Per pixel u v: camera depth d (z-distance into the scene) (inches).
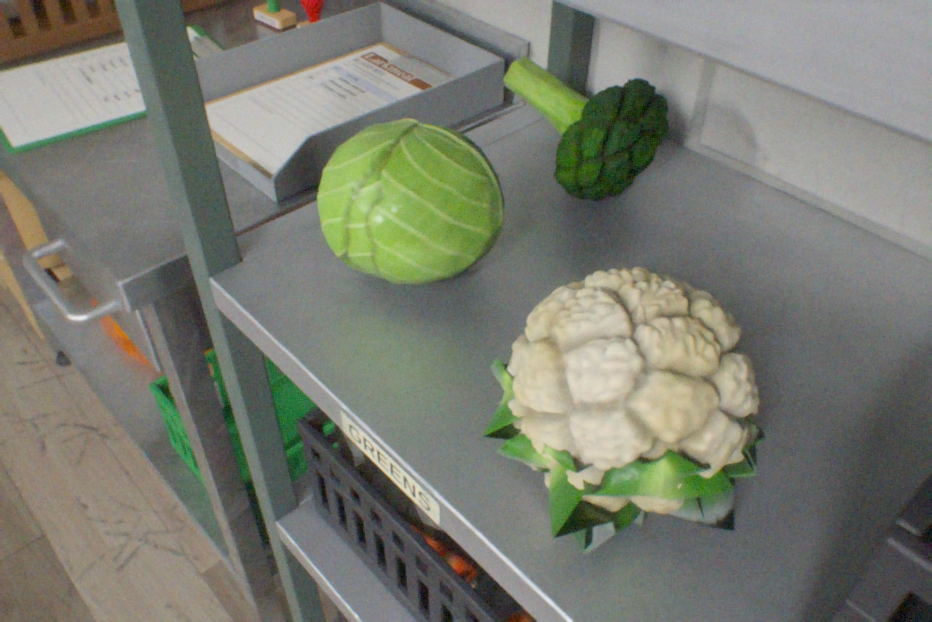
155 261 30.23
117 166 35.21
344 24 42.72
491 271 27.52
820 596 18.64
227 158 35.52
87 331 64.68
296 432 56.76
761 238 29.13
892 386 23.68
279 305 26.08
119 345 63.51
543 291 26.76
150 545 58.98
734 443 18.35
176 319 33.42
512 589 19.71
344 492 32.89
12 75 41.33
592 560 19.27
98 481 63.18
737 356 18.69
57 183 34.14
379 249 23.55
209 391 36.88
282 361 25.17
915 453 21.82
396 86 40.56
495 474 21.14
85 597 55.86
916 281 27.38
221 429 38.75
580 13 33.81
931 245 28.25
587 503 19.00
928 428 22.49
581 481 18.60
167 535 59.62
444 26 41.21
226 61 39.03
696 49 8.86
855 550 19.56
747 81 30.66
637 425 17.65
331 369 23.94
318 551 36.00
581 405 18.21
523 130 34.87
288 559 39.66
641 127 27.95
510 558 19.29
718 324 18.87
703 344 17.97
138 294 30.06
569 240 28.91
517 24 38.51
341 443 35.85
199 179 24.98
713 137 32.99
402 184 23.04
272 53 40.58
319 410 33.51
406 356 24.39
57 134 36.95
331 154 33.93
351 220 23.66
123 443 66.03
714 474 18.47
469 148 24.53
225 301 26.84
